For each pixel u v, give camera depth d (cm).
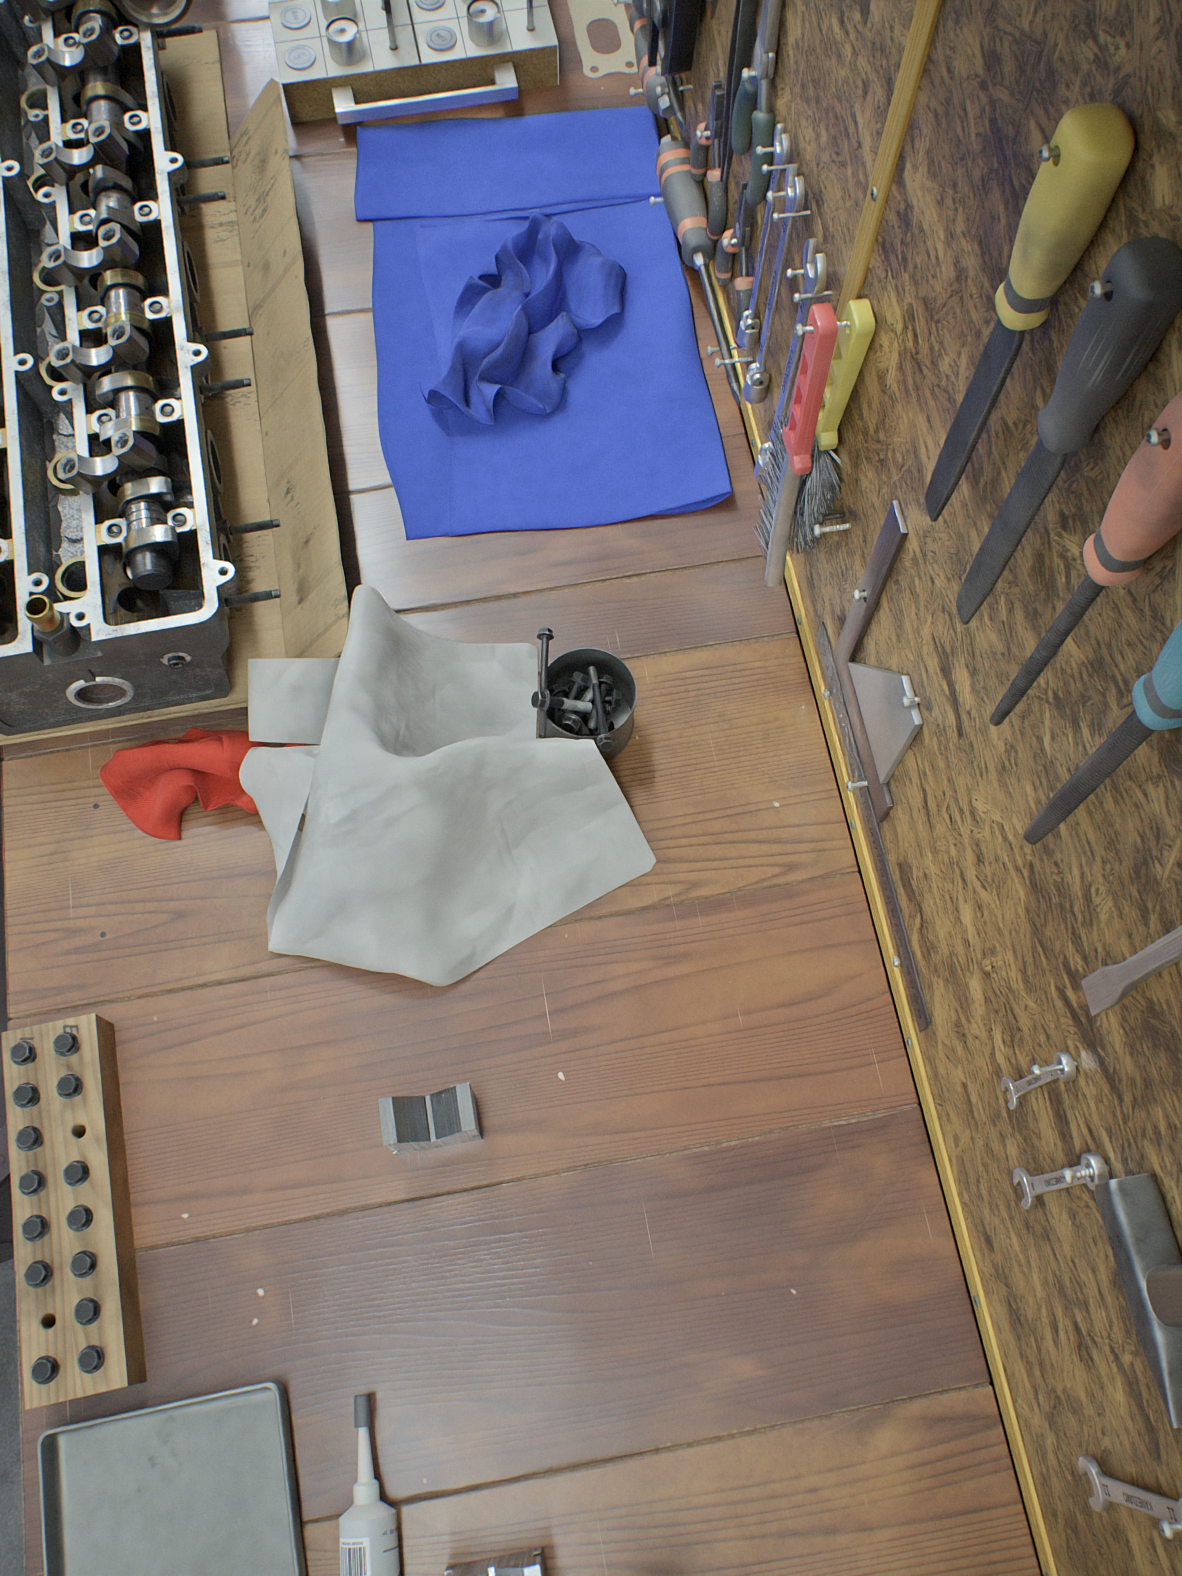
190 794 99.5
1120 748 53.1
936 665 77.5
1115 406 52.4
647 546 110.1
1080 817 61.6
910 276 71.6
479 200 121.7
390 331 117.2
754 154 93.3
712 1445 87.0
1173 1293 55.3
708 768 103.4
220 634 95.7
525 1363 88.6
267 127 117.3
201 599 98.8
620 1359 88.7
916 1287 90.5
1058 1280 74.1
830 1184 92.8
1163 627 51.5
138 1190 92.0
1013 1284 81.9
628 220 121.4
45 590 94.0
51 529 101.9
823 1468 86.6
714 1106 94.5
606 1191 92.4
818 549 98.6
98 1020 92.7
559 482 111.9
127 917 98.7
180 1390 87.7
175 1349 88.6
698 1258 91.0
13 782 102.3
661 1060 95.6
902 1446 87.2
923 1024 91.2
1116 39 48.1
